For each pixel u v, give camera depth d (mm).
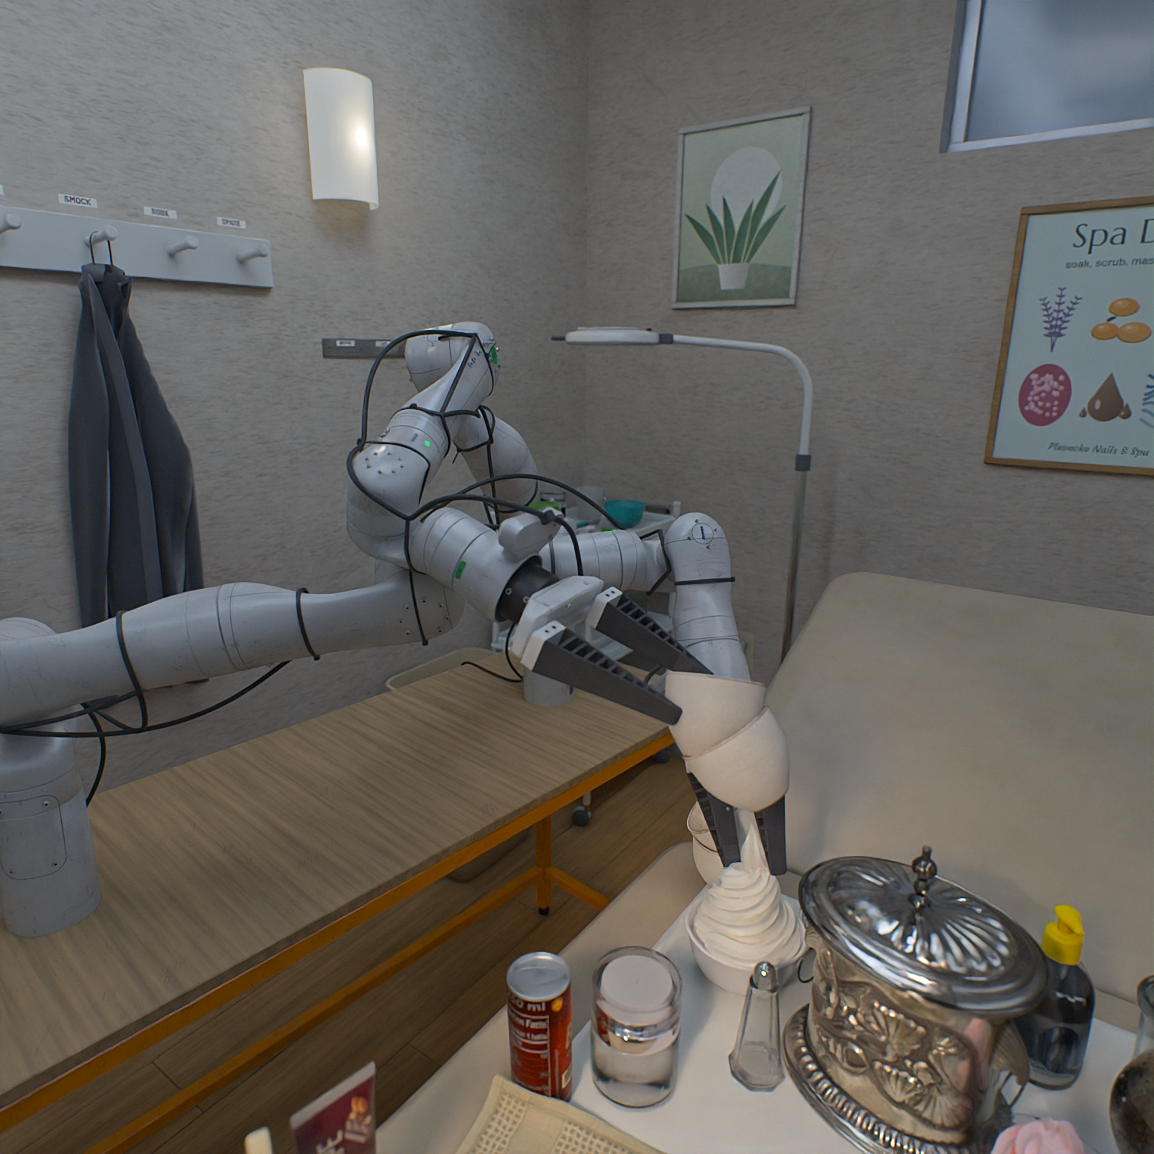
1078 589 1896
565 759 1223
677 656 733
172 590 1502
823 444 2176
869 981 630
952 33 1803
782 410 2223
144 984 783
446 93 1927
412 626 826
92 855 885
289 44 1587
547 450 2483
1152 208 1662
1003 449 1919
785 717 1189
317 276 1725
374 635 825
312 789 1135
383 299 1878
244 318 1607
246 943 838
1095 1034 752
